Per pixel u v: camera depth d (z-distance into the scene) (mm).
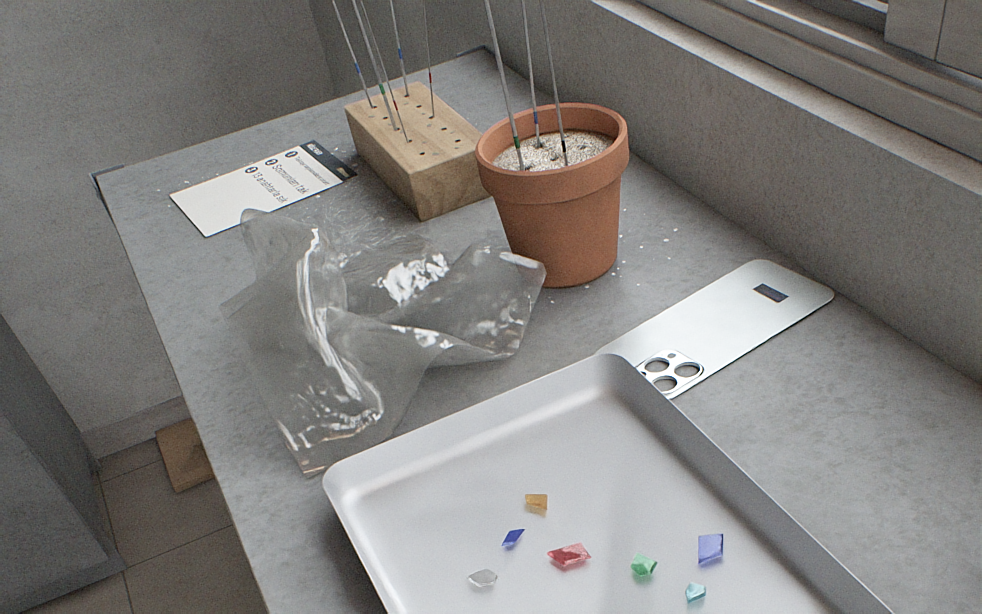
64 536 1677
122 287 1906
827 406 565
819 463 534
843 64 612
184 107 1759
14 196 1733
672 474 544
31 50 1617
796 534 476
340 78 1768
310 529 559
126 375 2020
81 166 1747
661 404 561
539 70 970
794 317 626
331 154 906
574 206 640
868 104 606
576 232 657
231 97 1781
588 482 550
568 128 691
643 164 805
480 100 944
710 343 621
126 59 1678
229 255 802
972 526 487
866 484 518
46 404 1833
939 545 482
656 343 630
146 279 794
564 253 669
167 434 2094
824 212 652
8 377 1638
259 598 1740
